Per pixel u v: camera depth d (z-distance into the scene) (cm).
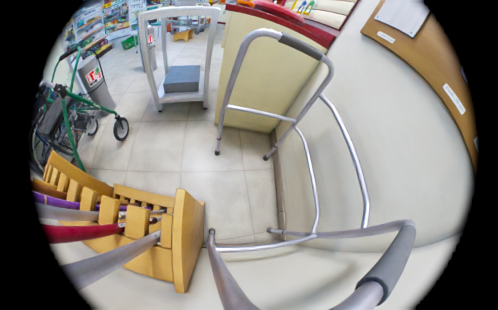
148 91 97.9
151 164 70.9
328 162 49.1
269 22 39.0
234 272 27.8
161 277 12.0
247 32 43.6
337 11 31.4
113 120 70.9
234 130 105.8
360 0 16.8
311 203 54.8
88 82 33.9
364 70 30.2
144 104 89.8
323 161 52.1
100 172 50.2
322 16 43.0
